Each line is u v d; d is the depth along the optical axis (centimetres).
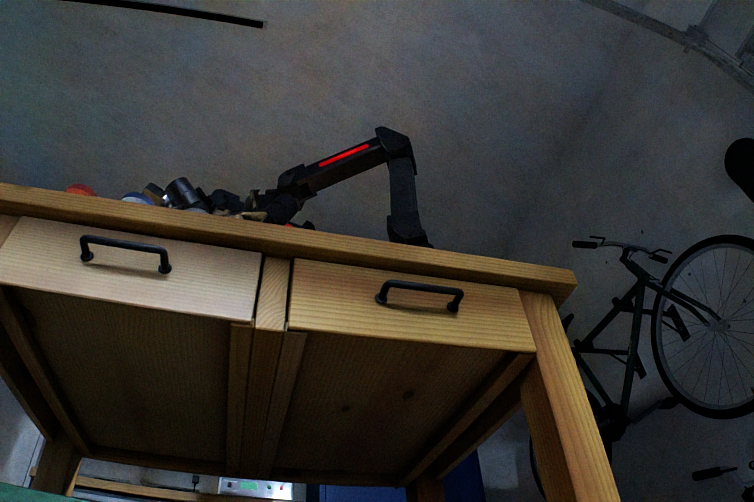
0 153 296.7
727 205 185.5
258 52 265.2
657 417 205.5
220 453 95.0
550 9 252.6
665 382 167.9
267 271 66.3
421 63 275.7
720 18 193.3
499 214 365.3
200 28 251.8
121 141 300.3
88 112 282.4
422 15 254.7
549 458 59.5
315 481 104.1
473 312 69.5
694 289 198.4
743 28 179.7
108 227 63.0
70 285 54.4
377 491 199.6
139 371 70.0
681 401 158.0
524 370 70.1
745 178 167.8
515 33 263.3
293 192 104.3
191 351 66.2
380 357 69.0
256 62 269.5
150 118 290.1
